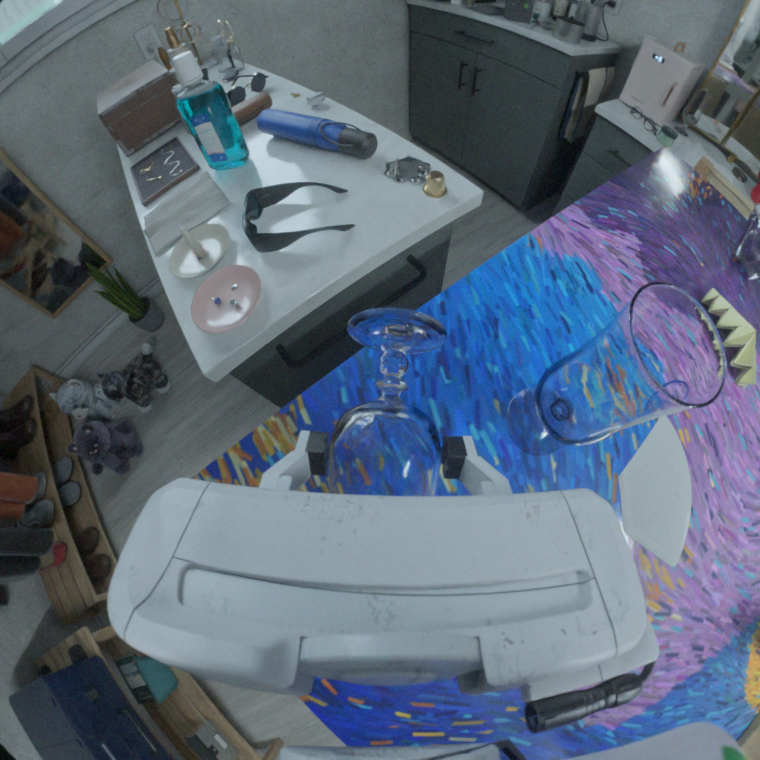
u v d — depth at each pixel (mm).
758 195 576
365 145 426
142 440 1214
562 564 97
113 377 1044
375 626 83
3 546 445
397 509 118
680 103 660
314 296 383
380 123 1525
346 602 89
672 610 211
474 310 325
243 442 290
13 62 325
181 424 1234
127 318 1405
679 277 336
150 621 64
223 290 384
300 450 153
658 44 518
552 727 59
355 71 1169
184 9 563
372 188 437
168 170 493
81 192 822
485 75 1027
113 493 1134
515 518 115
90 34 433
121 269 1202
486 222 1517
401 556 102
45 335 1077
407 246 427
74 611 699
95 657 498
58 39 367
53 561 747
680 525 240
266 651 65
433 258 567
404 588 94
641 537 241
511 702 199
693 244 357
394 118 1545
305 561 98
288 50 919
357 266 392
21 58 337
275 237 376
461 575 96
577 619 79
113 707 415
